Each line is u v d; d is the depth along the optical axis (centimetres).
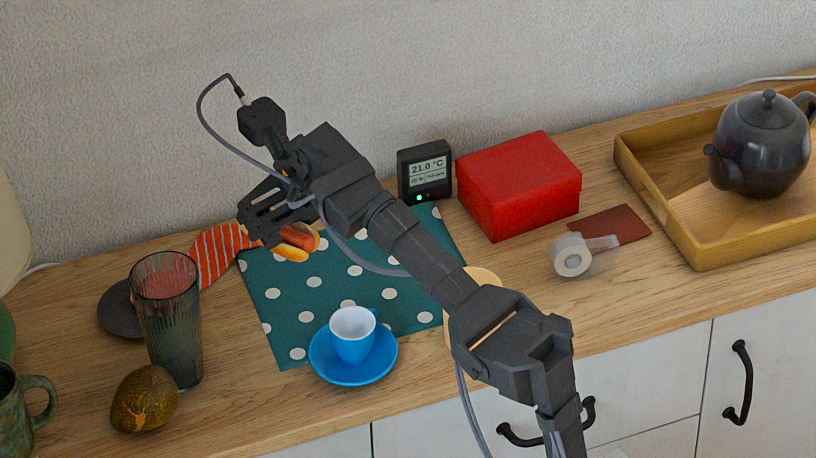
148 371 183.2
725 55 235.7
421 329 199.2
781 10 234.4
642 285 204.4
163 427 187.6
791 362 216.6
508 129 228.6
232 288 206.3
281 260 209.5
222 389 192.1
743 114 210.5
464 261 209.0
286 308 202.9
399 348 196.7
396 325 199.9
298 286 206.1
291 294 204.9
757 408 220.1
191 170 212.1
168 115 205.4
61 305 204.7
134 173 208.9
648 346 203.2
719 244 203.6
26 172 202.6
